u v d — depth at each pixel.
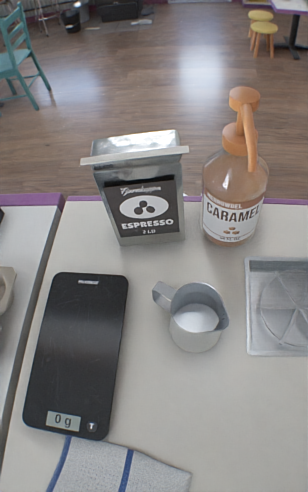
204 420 0.457
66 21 3.343
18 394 0.504
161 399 0.482
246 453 0.421
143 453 0.438
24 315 0.586
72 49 3.218
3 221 0.720
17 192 2.047
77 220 0.694
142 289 0.590
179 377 0.498
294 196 1.776
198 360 0.510
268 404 0.456
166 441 0.445
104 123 2.330
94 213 0.699
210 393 0.478
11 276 0.580
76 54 3.120
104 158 0.436
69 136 2.298
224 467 0.414
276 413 0.447
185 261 0.611
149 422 0.464
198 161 2.000
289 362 0.487
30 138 2.359
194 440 0.442
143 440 0.449
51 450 0.450
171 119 2.265
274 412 0.448
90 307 0.562
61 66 3.001
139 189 0.483
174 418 0.463
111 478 0.418
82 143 2.231
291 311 0.572
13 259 0.658
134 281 0.601
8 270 0.588
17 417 0.482
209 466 0.417
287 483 0.386
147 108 2.374
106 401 0.472
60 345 0.529
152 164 0.453
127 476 0.417
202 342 0.473
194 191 1.871
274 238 0.615
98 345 0.523
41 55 3.259
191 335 0.446
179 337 0.484
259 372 0.486
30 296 0.608
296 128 2.094
